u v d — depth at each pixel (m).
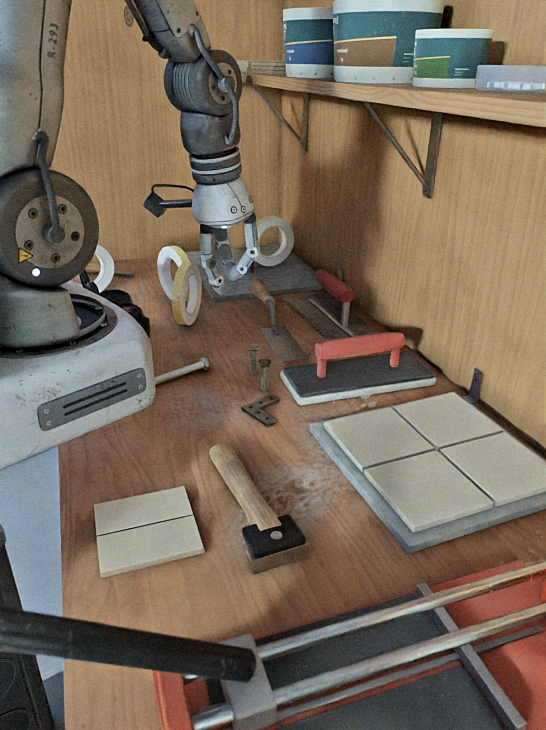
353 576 0.599
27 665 0.592
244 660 0.402
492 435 0.786
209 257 0.707
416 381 0.937
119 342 0.556
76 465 0.756
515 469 0.721
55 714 1.032
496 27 0.759
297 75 1.005
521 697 0.472
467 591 0.489
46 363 0.517
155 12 0.551
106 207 1.486
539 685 0.481
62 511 0.680
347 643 0.510
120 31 1.325
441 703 0.464
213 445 0.798
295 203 1.516
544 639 0.519
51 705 1.046
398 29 0.776
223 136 0.640
